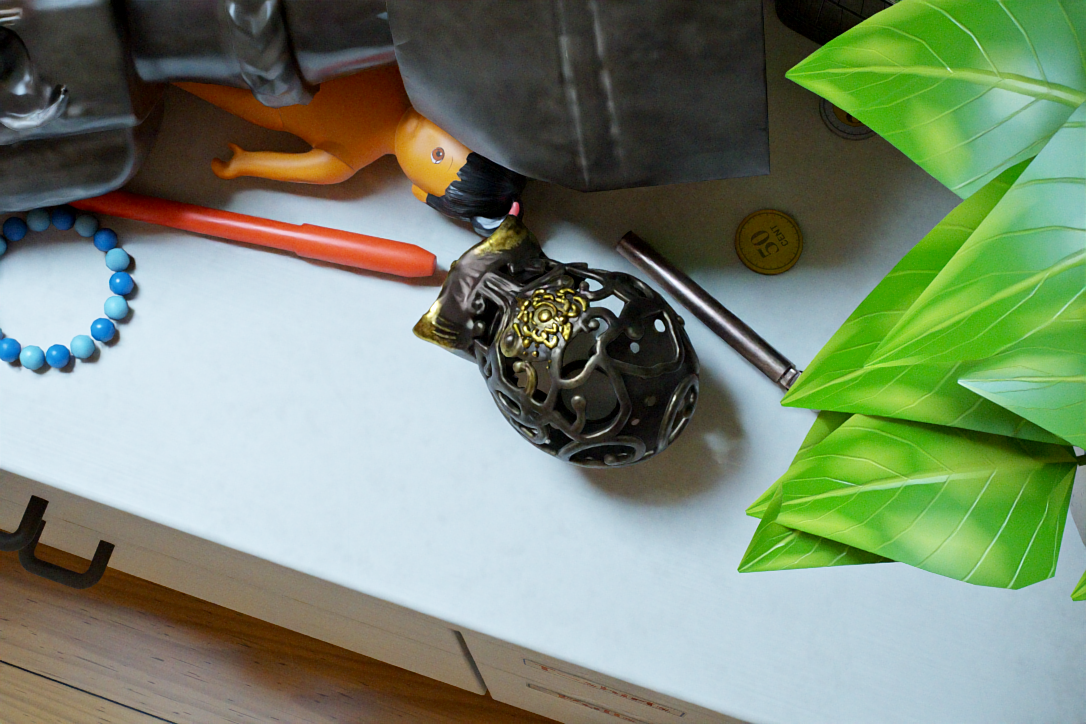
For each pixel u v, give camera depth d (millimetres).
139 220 591
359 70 536
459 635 756
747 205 596
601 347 511
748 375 578
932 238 371
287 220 596
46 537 1003
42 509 761
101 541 877
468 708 1137
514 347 520
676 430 533
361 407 577
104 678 1145
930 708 546
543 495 567
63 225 589
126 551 893
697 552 561
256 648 1149
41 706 1140
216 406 577
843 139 603
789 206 596
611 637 554
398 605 560
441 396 578
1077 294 327
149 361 582
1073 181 335
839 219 594
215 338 584
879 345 360
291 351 583
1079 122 336
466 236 594
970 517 380
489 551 562
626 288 525
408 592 559
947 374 376
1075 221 333
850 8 578
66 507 763
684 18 475
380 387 579
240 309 587
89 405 578
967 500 381
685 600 557
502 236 538
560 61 485
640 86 490
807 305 585
